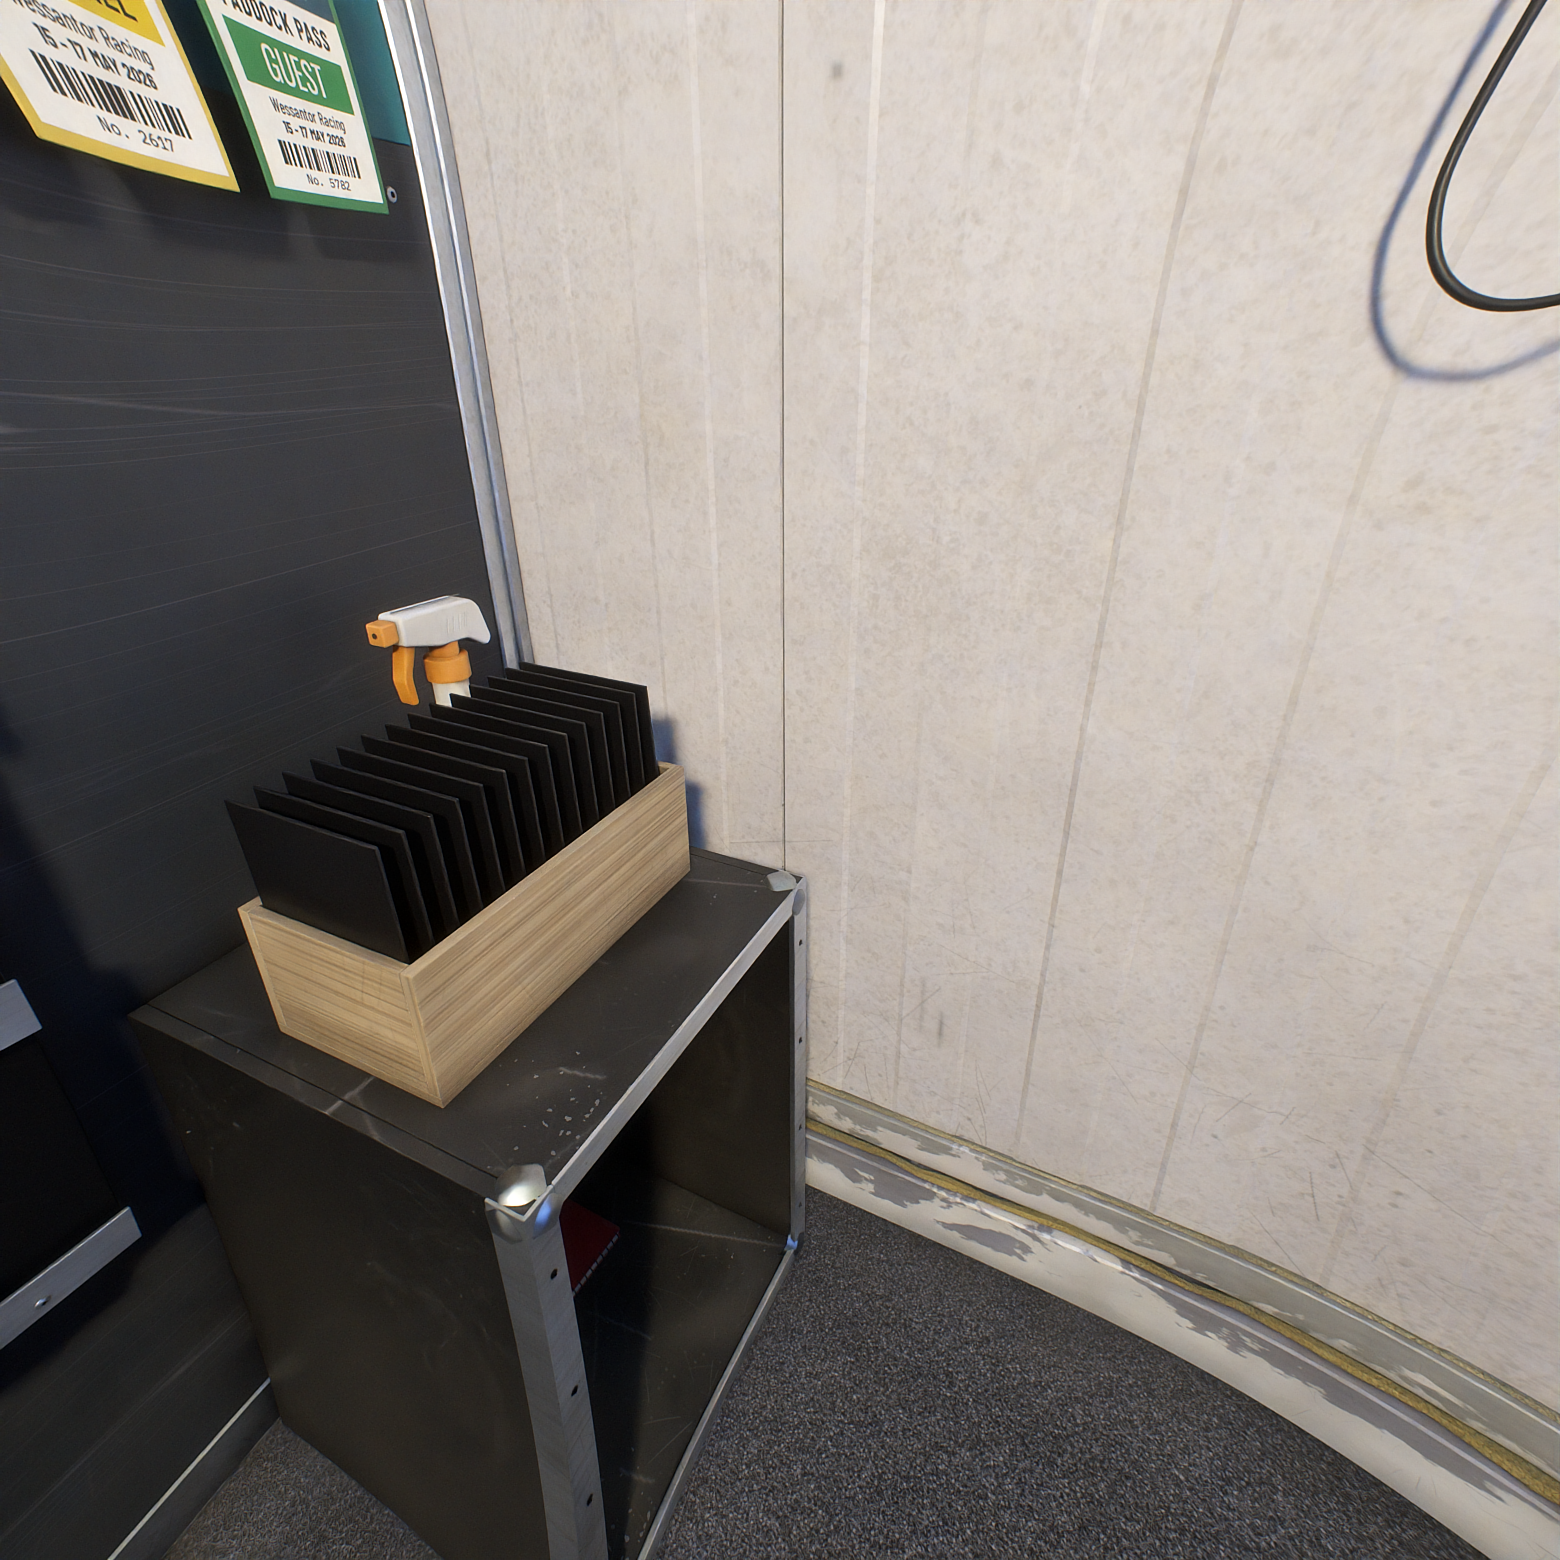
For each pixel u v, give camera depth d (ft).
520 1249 1.576
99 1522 2.363
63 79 1.600
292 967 1.782
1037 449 1.962
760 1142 2.916
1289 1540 2.488
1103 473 1.925
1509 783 1.836
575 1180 1.647
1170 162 1.672
